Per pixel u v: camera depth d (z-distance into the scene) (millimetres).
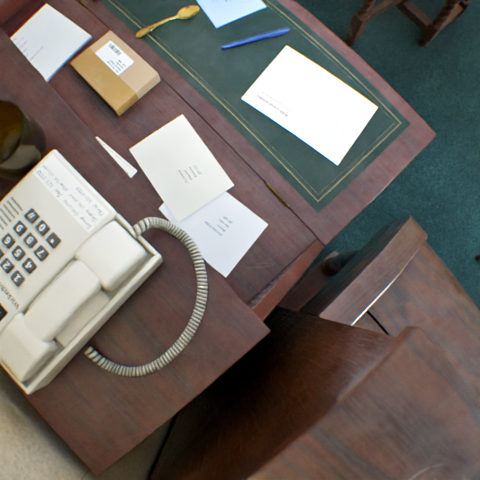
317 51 826
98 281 428
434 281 767
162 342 489
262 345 914
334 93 814
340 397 331
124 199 507
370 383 325
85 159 512
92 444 474
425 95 1617
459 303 767
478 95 1622
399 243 758
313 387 423
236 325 492
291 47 827
